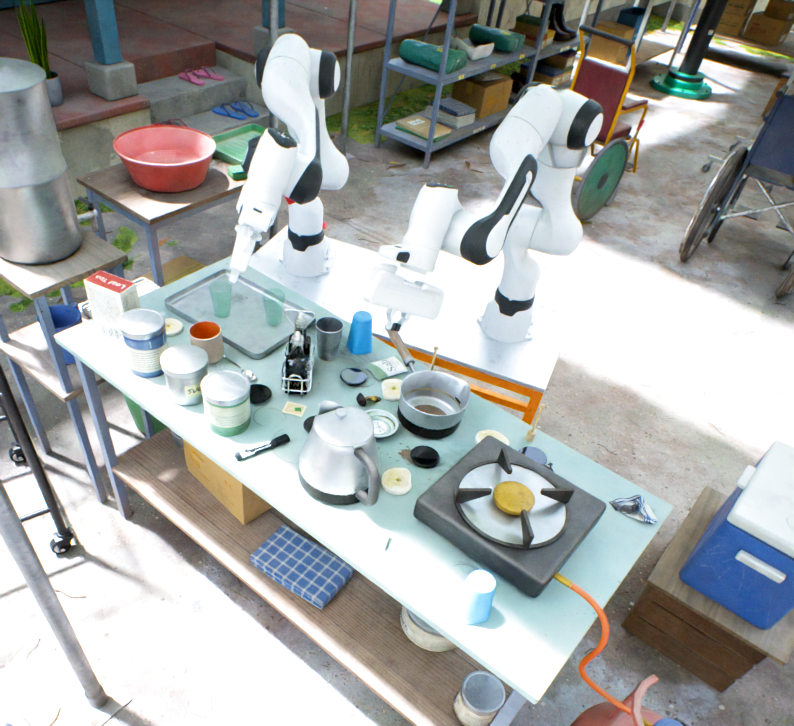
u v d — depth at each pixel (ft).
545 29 15.247
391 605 5.847
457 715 5.169
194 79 14.099
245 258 4.607
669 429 9.107
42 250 5.480
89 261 5.696
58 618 4.707
